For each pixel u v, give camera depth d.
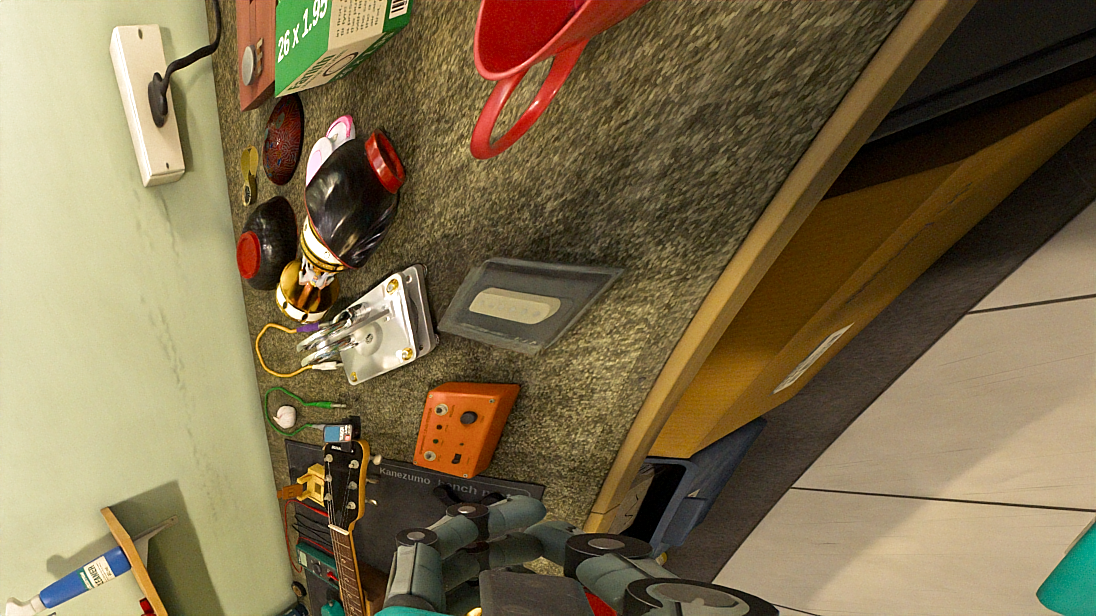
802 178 0.300
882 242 0.583
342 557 0.677
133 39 0.533
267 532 1.053
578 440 0.414
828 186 0.312
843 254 0.596
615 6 0.289
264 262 0.592
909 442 0.791
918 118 0.503
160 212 0.630
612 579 0.128
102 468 0.730
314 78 0.425
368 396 0.594
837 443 0.825
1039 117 0.584
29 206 0.550
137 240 0.626
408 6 0.400
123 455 0.742
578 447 0.417
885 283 0.678
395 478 0.621
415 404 0.533
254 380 0.838
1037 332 0.711
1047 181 0.674
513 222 0.386
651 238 0.337
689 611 0.111
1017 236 0.691
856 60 0.282
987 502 0.787
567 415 0.411
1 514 0.668
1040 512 0.771
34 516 0.698
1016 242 0.693
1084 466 0.740
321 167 0.427
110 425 0.707
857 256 0.592
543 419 0.427
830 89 0.287
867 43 0.279
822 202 0.593
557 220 0.366
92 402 0.675
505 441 0.464
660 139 0.323
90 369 0.654
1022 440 0.749
